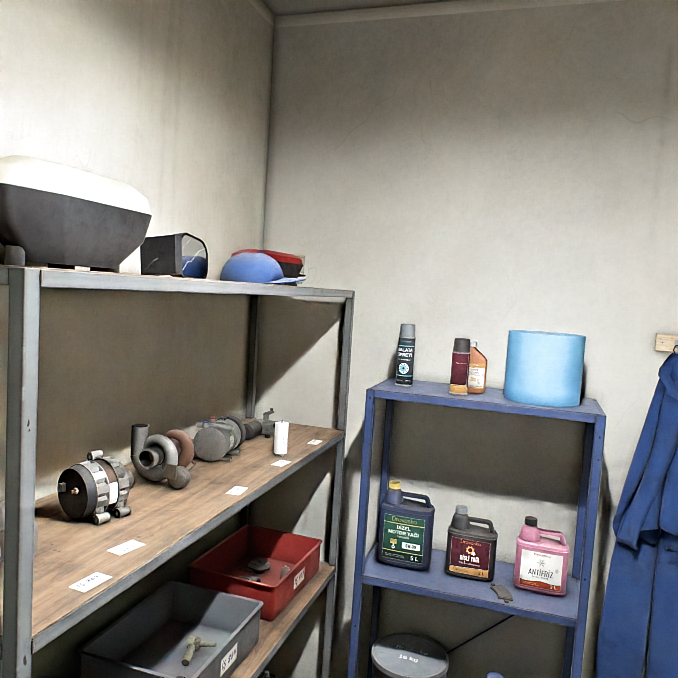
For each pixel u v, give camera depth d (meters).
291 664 2.776
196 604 2.053
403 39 2.464
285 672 2.788
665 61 2.184
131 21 1.755
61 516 1.447
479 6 2.367
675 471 2.160
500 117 2.366
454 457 2.495
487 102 2.378
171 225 2.027
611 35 2.232
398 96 2.483
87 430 1.721
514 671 2.469
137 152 1.829
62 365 1.608
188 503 1.583
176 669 1.811
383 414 2.577
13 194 1.077
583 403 2.175
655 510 2.176
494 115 2.373
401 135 2.488
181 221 2.081
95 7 1.615
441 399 2.127
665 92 2.189
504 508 2.445
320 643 2.726
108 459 1.495
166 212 1.994
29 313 0.902
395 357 2.547
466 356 2.184
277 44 2.629
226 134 2.321
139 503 1.562
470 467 2.478
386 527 2.343
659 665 2.243
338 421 2.524
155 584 2.114
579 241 2.304
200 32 2.096
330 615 2.584
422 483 2.542
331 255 2.608
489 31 2.361
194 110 2.101
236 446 2.076
